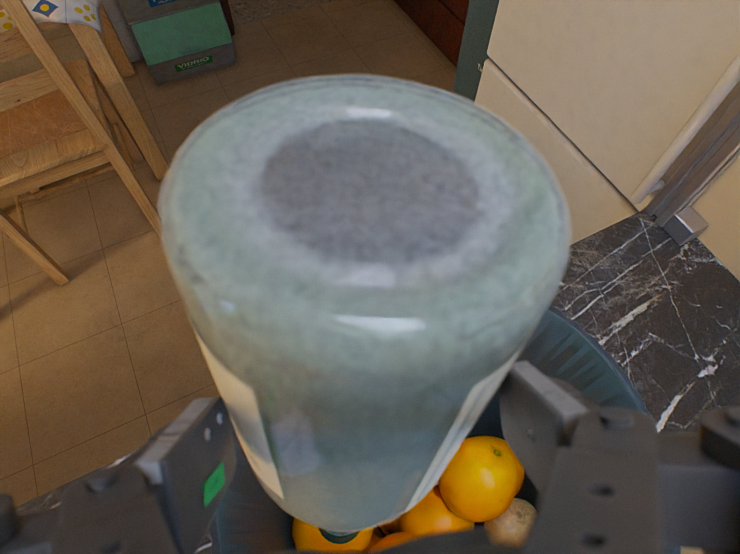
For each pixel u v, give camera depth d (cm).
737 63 58.4
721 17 63.2
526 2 95.2
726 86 61.1
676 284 66.7
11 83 103.1
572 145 101.3
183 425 9.9
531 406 9.8
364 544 37.5
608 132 89.7
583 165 99.5
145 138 162.7
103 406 136.7
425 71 216.6
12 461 128.2
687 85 71.7
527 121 110.3
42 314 150.8
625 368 60.1
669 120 76.9
